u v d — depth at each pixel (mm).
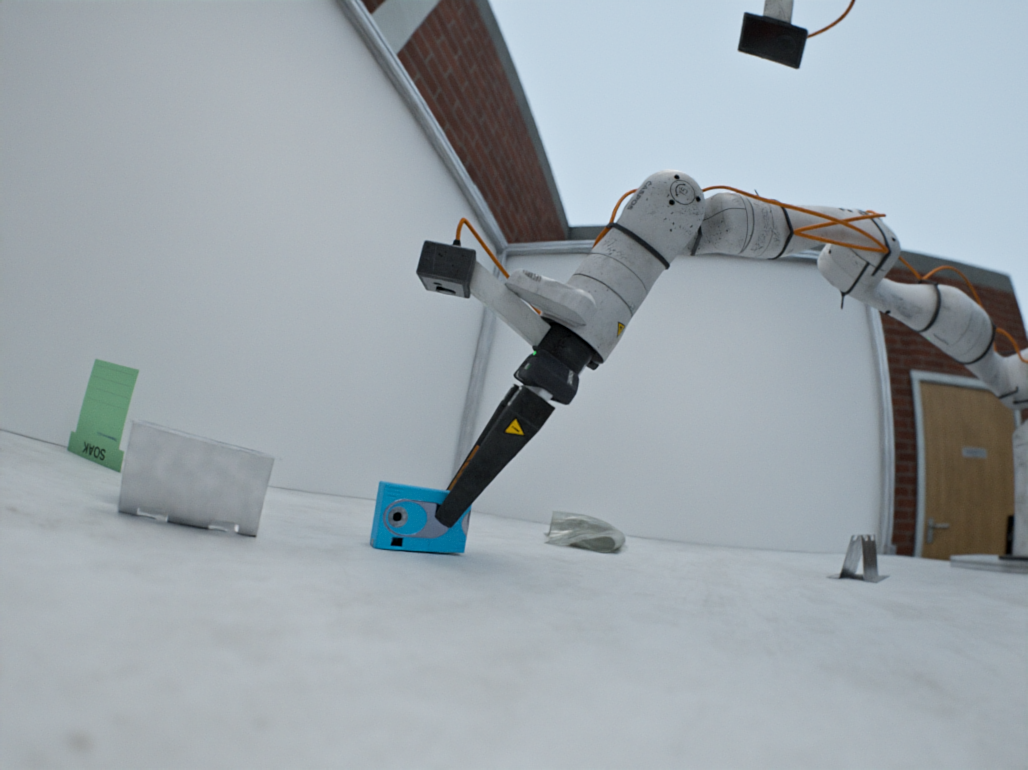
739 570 457
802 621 200
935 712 60
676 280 1148
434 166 919
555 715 95
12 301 193
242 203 458
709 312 1088
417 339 950
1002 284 1592
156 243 349
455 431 1179
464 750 73
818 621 196
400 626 150
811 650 145
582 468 1093
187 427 426
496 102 1498
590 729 88
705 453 992
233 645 91
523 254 1357
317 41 483
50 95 157
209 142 378
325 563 221
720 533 923
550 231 2458
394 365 873
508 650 145
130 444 168
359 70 600
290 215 547
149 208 328
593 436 1107
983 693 56
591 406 1132
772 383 974
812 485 867
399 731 75
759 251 356
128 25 198
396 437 901
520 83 1741
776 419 947
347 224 675
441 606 191
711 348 1059
